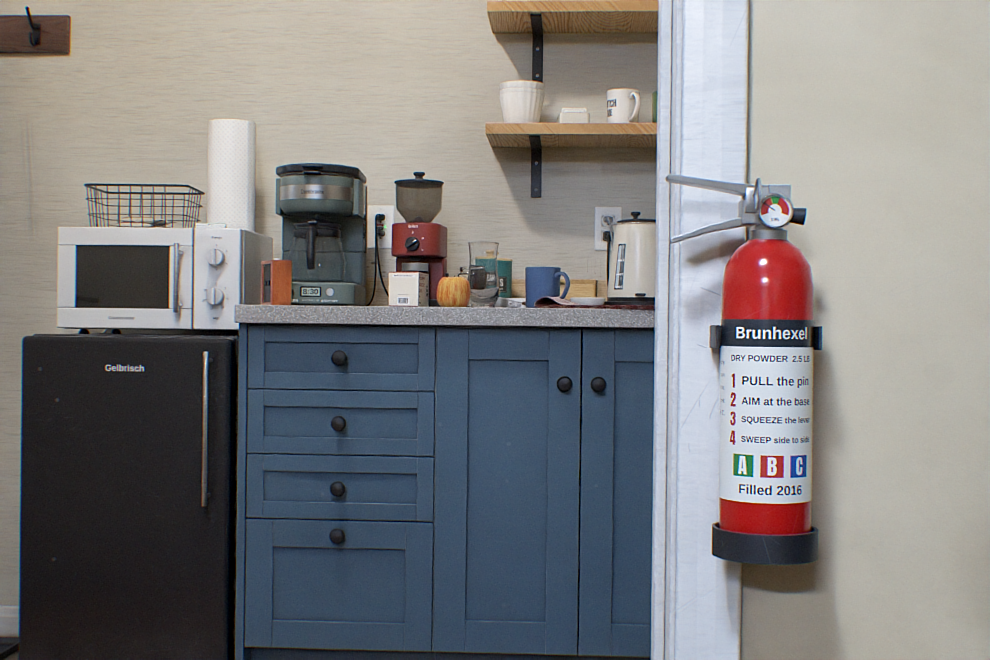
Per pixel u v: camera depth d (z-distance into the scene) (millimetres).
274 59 3461
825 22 1155
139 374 2908
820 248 1155
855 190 1153
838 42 1154
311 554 2882
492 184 3426
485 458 2859
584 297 3072
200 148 3473
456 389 2854
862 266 1153
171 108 3477
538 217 3419
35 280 3500
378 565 2873
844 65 1154
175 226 3477
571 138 3250
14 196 3503
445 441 2856
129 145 3484
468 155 3429
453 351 2855
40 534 2922
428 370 2858
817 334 1089
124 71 3485
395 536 2863
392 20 3442
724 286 1090
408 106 3439
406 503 2869
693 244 1152
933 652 1149
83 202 3492
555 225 3416
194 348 2900
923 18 1149
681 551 1154
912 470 1150
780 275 1060
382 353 2872
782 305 1059
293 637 2877
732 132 1143
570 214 3414
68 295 3075
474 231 3429
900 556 1151
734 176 1143
